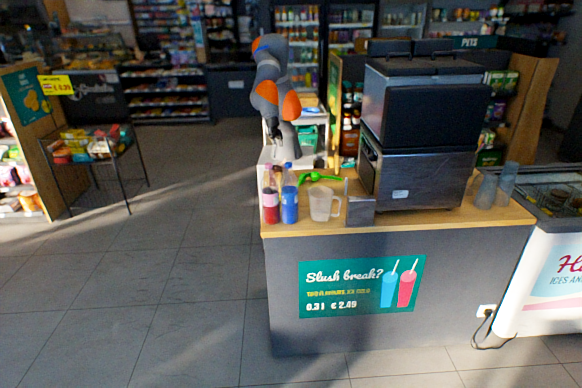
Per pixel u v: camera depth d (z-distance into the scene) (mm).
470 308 1798
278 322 1755
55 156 2885
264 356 1910
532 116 2965
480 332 1909
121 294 2335
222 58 7201
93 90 5328
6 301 2294
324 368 1842
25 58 5244
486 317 1801
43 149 2842
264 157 2450
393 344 1913
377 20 4217
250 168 4083
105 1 7019
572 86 4762
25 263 2631
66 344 1996
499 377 1785
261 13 4032
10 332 2075
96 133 2990
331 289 1656
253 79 5207
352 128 2992
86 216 3205
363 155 1679
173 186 3708
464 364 1851
